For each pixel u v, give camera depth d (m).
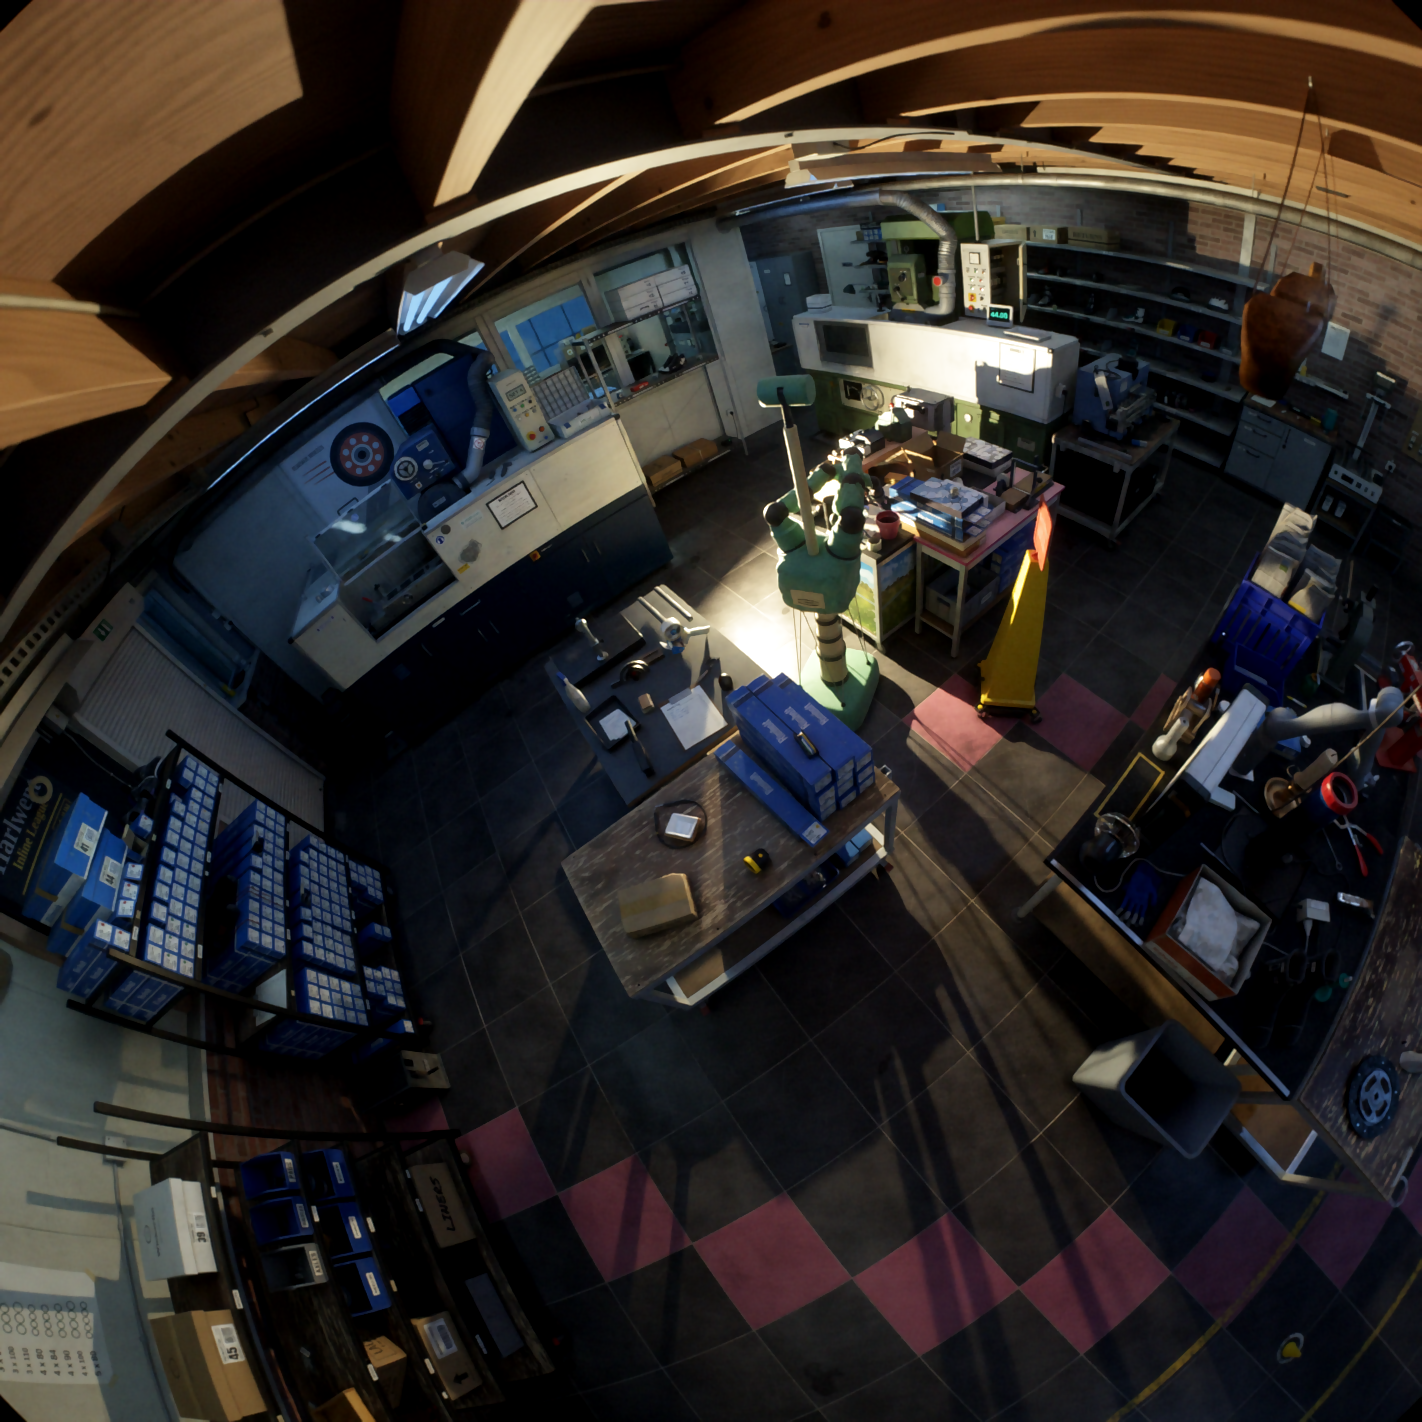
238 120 0.188
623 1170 1.771
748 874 1.736
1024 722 2.570
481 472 3.432
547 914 2.704
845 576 2.158
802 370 6.963
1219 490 3.141
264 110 0.202
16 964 0.754
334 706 4.029
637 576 4.259
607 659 2.532
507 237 1.680
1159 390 3.427
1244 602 1.416
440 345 3.269
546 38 0.183
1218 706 1.456
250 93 0.161
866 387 4.046
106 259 0.219
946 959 2.005
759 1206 1.560
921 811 2.469
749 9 0.353
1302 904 0.953
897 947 2.109
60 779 1.387
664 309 3.879
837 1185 1.544
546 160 0.620
